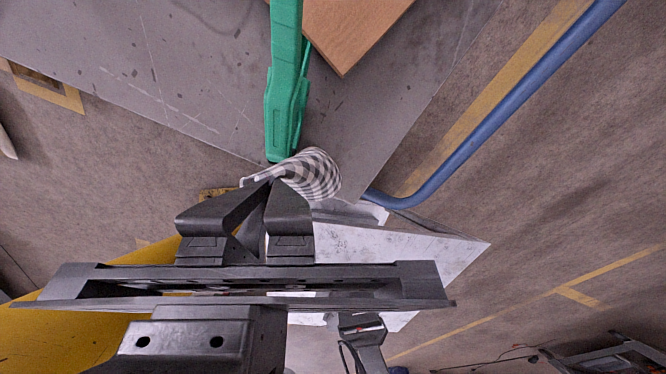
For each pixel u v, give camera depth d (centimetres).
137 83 19.8
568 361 205.4
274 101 15.1
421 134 78.3
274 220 6.9
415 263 6.8
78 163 88.9
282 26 11.9
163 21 16.9
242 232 10.9
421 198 29.8
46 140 82.4
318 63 18.6
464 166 86.7
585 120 74.1
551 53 19.1
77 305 5.0
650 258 124.0
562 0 54.7
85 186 96.7
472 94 69.3
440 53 18.0
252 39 17.6
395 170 88.4
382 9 15.3
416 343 226.0
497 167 86.7
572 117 73.5
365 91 19.9
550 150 81.5
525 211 102.0
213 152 84.5
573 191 93.8
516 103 21.5
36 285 157.8
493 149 81.6
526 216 104.1
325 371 311.3
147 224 112.5
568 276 137.7
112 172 91.5
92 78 19.6
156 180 93.8
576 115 73.0
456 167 26.5
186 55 18.4
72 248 127.3
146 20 16.9
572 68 64.2
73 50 18.3
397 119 21.6
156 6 16.3
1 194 100.7
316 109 21.1
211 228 7.0
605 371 220.6
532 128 76.2
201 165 88.5
